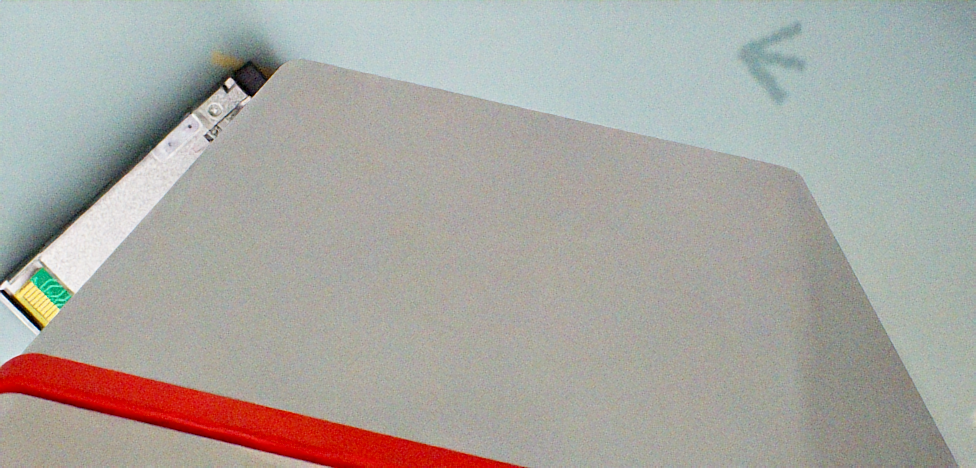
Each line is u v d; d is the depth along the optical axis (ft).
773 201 0.391
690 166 0.400
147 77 1.151
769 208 0.387
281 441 0.274
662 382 0.312
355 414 0.286
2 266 1.166
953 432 1.259
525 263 0.343
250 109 0.386
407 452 0.277
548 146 0.396
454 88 1.174
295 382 0.291
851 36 1.195
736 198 0.389
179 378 0.286
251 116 0.382
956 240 1.231
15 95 1.145
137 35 1.146
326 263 0.329
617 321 0.329
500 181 0.375
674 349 0.324
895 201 1.221
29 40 1.139
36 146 1.153
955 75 1.208
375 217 0.349
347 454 0.274
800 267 0.365
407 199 0.359
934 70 1.205
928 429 0.415
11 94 1.145
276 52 1.157
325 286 0.321
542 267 0.343
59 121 1.151
